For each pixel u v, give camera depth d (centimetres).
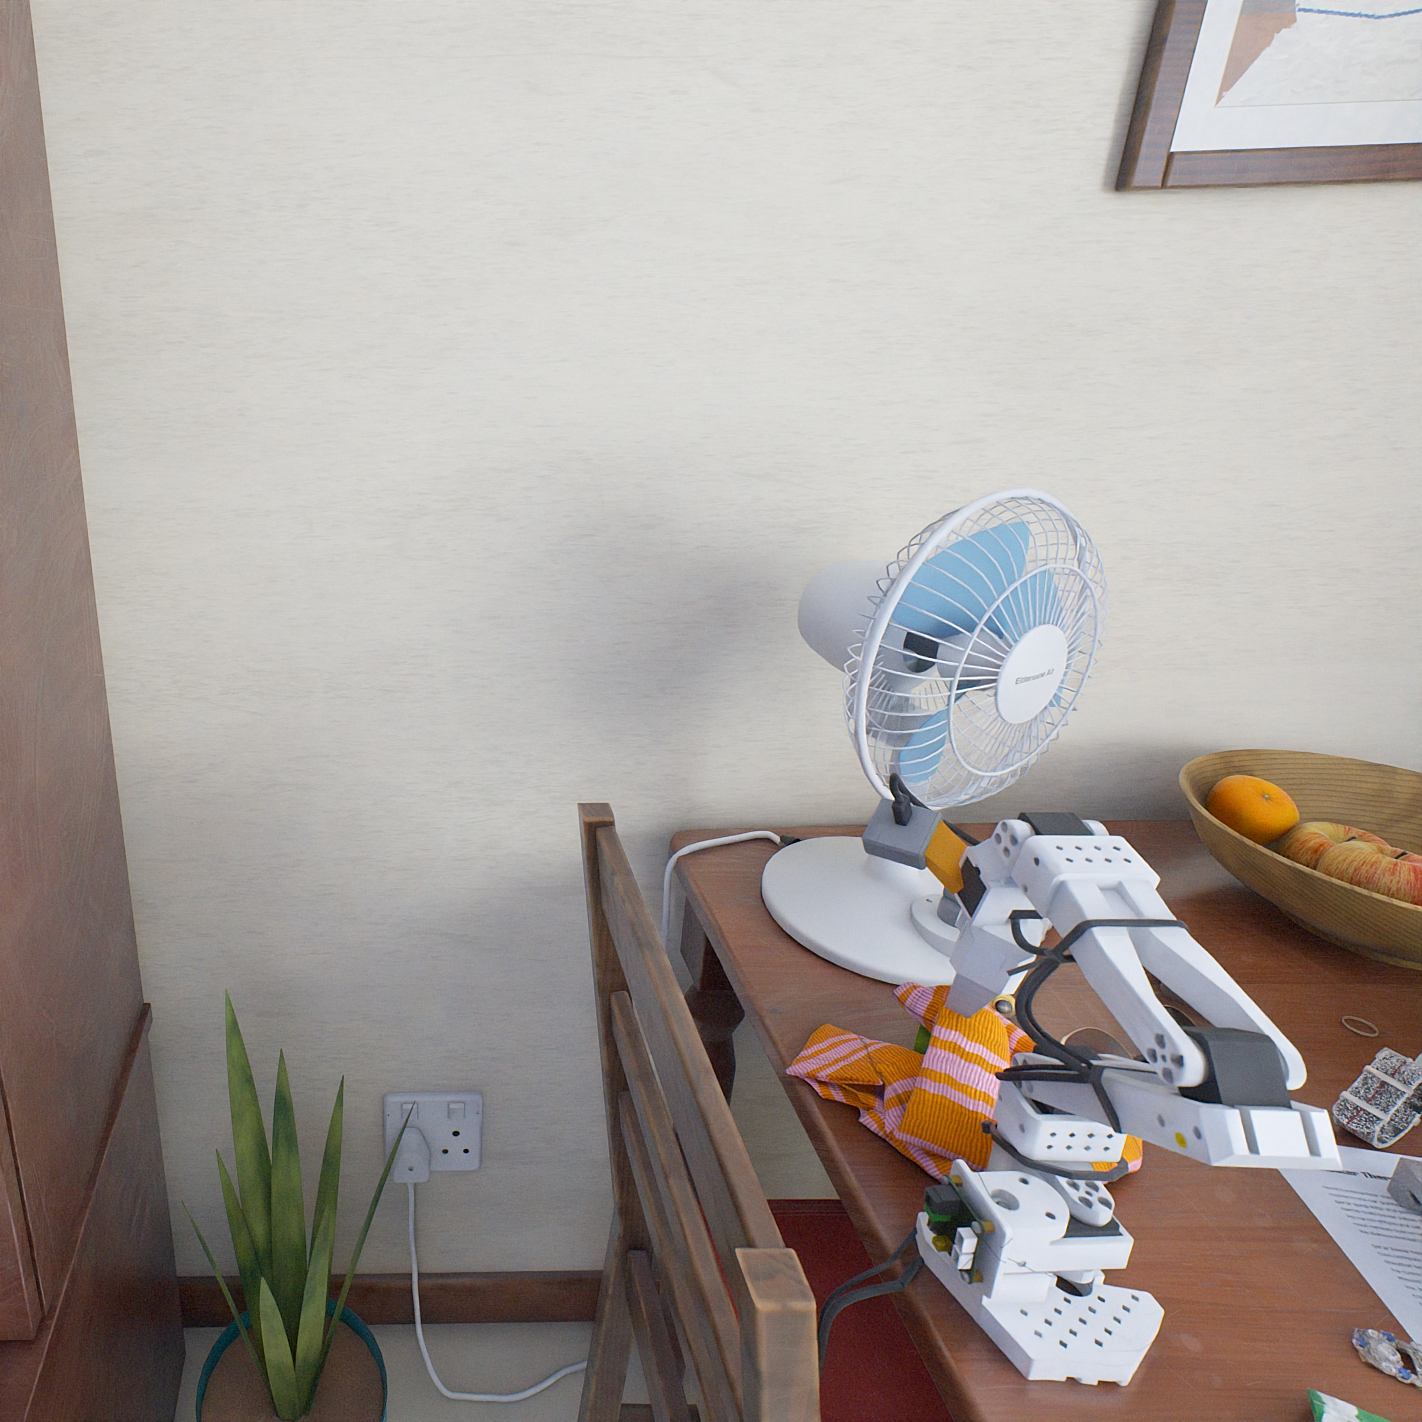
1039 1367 50.6
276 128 82.1
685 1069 53.4
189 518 93.0
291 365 88.5
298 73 80.8
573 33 79.9
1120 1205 60.1
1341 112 81.4
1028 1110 53.5
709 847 98.2
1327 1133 41.1
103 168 83.1
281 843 104.6
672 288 86.5
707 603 96.0
